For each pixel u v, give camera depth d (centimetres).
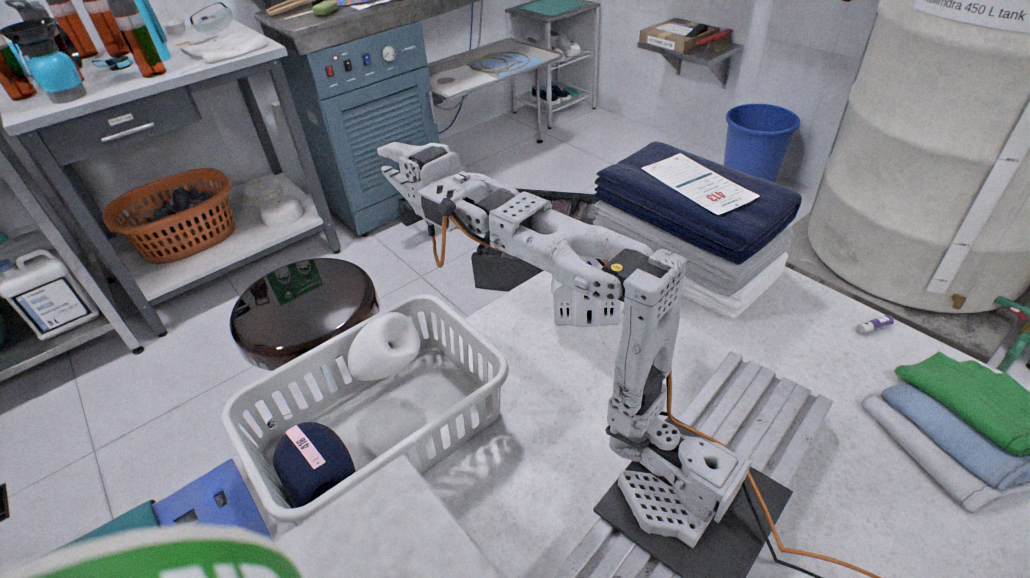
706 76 275.0
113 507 157.9
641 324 40.7
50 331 187.4
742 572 47.5
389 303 217.1
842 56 222.9
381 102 223.2
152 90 168.5
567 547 54.7
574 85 350.0
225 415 58.6
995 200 148.2
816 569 51.5
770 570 51.8
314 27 190.7
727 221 70.3
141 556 7.3
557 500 58.5
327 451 58.0
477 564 13.2
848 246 184.3
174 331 213.1
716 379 64.1
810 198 252.7
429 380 71.6
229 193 253.3
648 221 78.6
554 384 70.2
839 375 68.3
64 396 191.4
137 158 228.8
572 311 76.1
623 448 53.7
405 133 236.9
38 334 185.8
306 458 56.6
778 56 242.9
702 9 260.3
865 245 178.4
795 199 73.5
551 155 299.6
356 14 198.0
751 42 249.4
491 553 54.8
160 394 189.3
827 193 192.0
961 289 168.5
